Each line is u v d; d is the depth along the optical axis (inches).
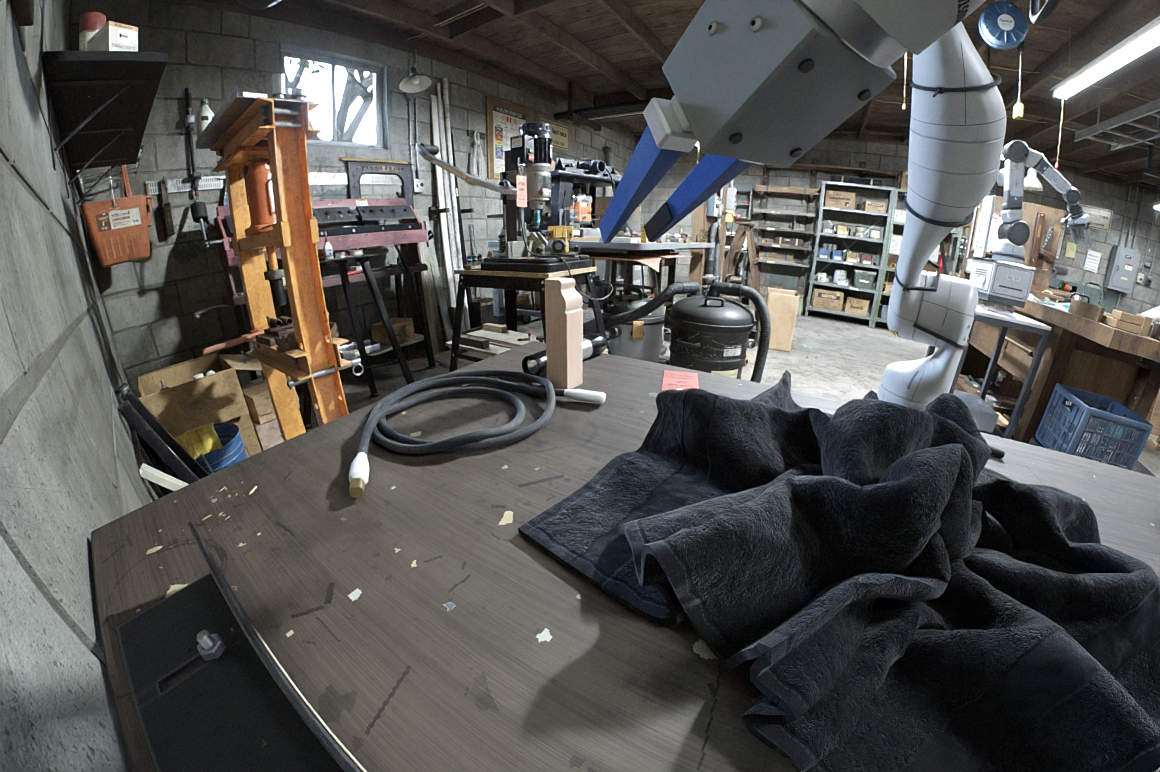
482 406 15.00
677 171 221.60
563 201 78.96
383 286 113.26
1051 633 3.47
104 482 11.39
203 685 4.36
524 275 62.31
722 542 6.11
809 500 6.80
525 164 60.54
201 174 62.81
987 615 4.93
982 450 7.20
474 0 79.97
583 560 7.76
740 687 5.27
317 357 40.17
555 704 5.15
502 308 93.49
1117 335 31.20
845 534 6.30
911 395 16.57
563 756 4.42
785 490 7.00
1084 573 4.91
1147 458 57.47
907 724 4.07
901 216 157.27
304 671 5.16
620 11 82.96
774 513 6.54
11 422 4.77
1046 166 40.51
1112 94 49.65
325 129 86.03
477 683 5.41
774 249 209.77
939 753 3.54
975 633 4.34
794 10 3.73
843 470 7.27
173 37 46.64
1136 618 3.48
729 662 5.40
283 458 11.14
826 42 3.81
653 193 234.39
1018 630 3.86
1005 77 73.50
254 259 43.51
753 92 4.79
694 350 82.72
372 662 5.53
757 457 9.49
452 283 129.76
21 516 3.82
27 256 8.20
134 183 51.66
